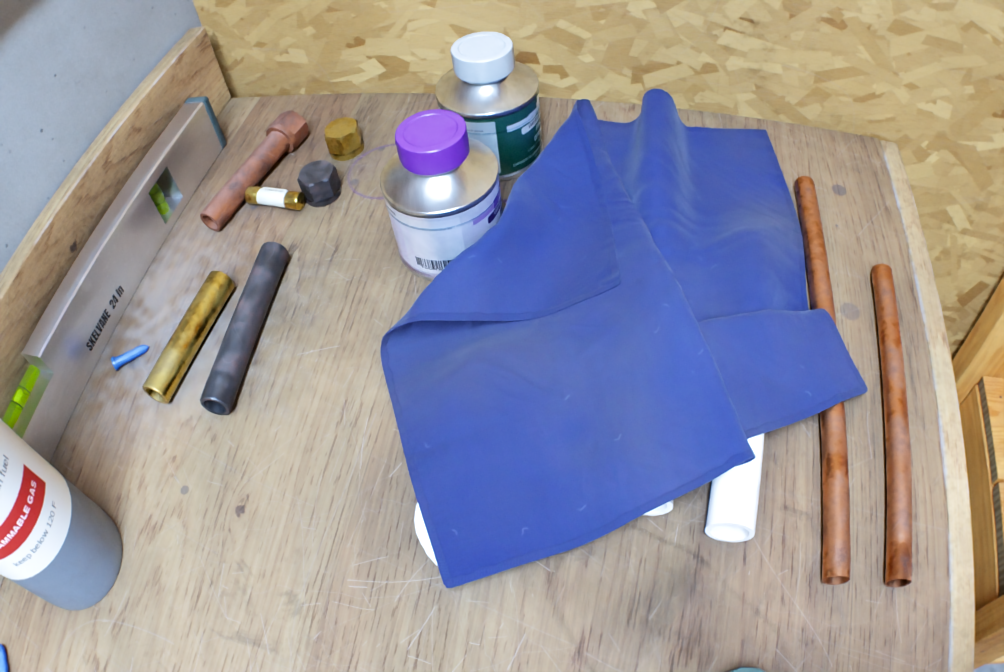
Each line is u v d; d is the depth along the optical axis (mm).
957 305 685
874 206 481
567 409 394
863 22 466
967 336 719
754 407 368
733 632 325
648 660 323
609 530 348
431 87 633
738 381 378
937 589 316
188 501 401
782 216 477
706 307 416
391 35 591
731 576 343
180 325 456
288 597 362
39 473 314
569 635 336
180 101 573
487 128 489
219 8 590
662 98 513
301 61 632
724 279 426
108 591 368
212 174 582
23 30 393
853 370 390
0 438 285
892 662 299
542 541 353
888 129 541
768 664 312
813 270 435
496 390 403
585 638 334
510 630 341
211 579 371
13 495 287
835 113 547
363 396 432
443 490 373
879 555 334
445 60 604
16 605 364
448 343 445
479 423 394
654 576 349
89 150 485
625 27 538
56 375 428
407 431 405
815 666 307
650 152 486
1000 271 624
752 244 434
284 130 561
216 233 535
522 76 491
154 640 350
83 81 472
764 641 320
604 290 432
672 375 377
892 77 497
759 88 551
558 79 597
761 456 361
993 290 649
